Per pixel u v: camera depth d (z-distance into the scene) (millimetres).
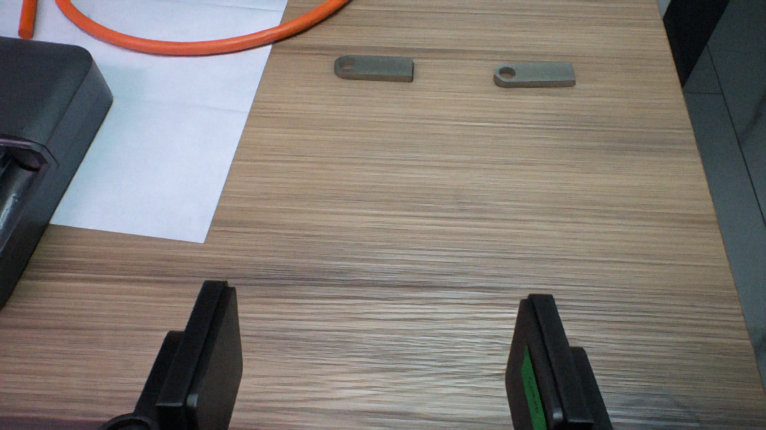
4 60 289
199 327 140
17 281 262
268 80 324
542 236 272
